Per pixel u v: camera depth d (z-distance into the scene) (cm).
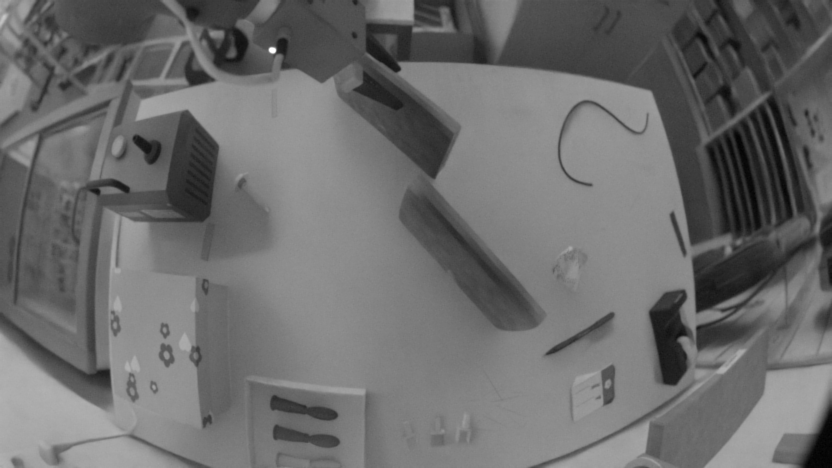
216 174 43.2
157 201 31.0
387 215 41.6
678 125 152.5
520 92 47.3
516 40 130.1
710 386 15.5
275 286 38.8
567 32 120.2
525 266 39.6
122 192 30.3
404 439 32.3
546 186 42.8
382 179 42.9
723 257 43.6
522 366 35.7
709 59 128.5
